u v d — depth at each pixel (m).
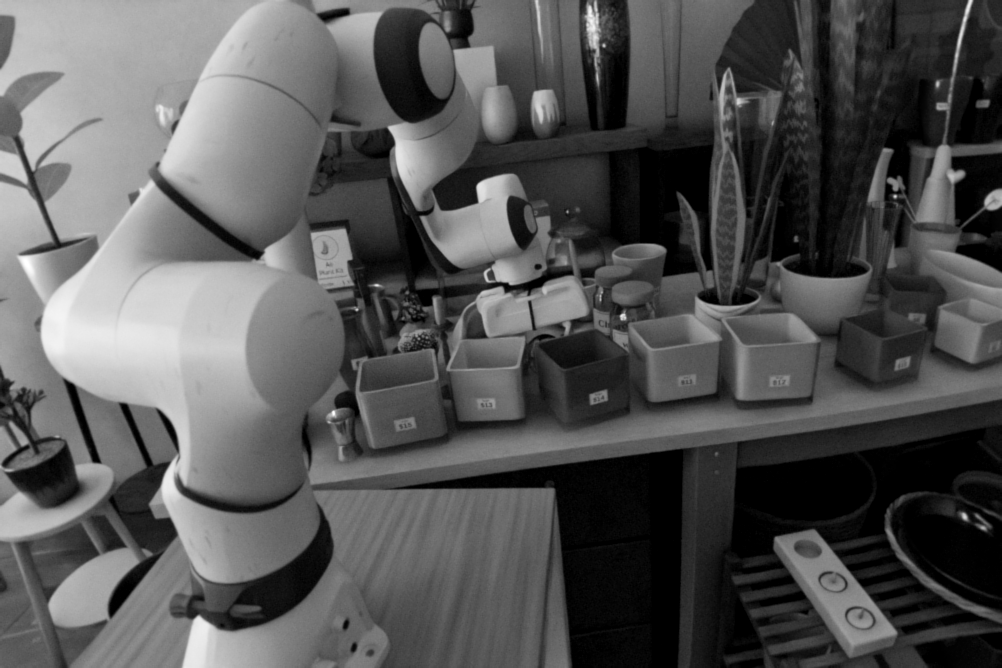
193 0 1.442
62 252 1.383
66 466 1.372
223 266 0.388
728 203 0.927
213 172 0.420
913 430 0.963
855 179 0.985
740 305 1.043
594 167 1.695
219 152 0.420
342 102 0.563
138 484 1.782
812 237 1.085
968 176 1.798
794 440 0.948
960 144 1.518
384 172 1.393
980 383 0.923
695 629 1.081
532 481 0.979
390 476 0.877
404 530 0.707
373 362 0.974
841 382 0.977
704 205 1.769
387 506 0.751
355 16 0.553
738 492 1.719
